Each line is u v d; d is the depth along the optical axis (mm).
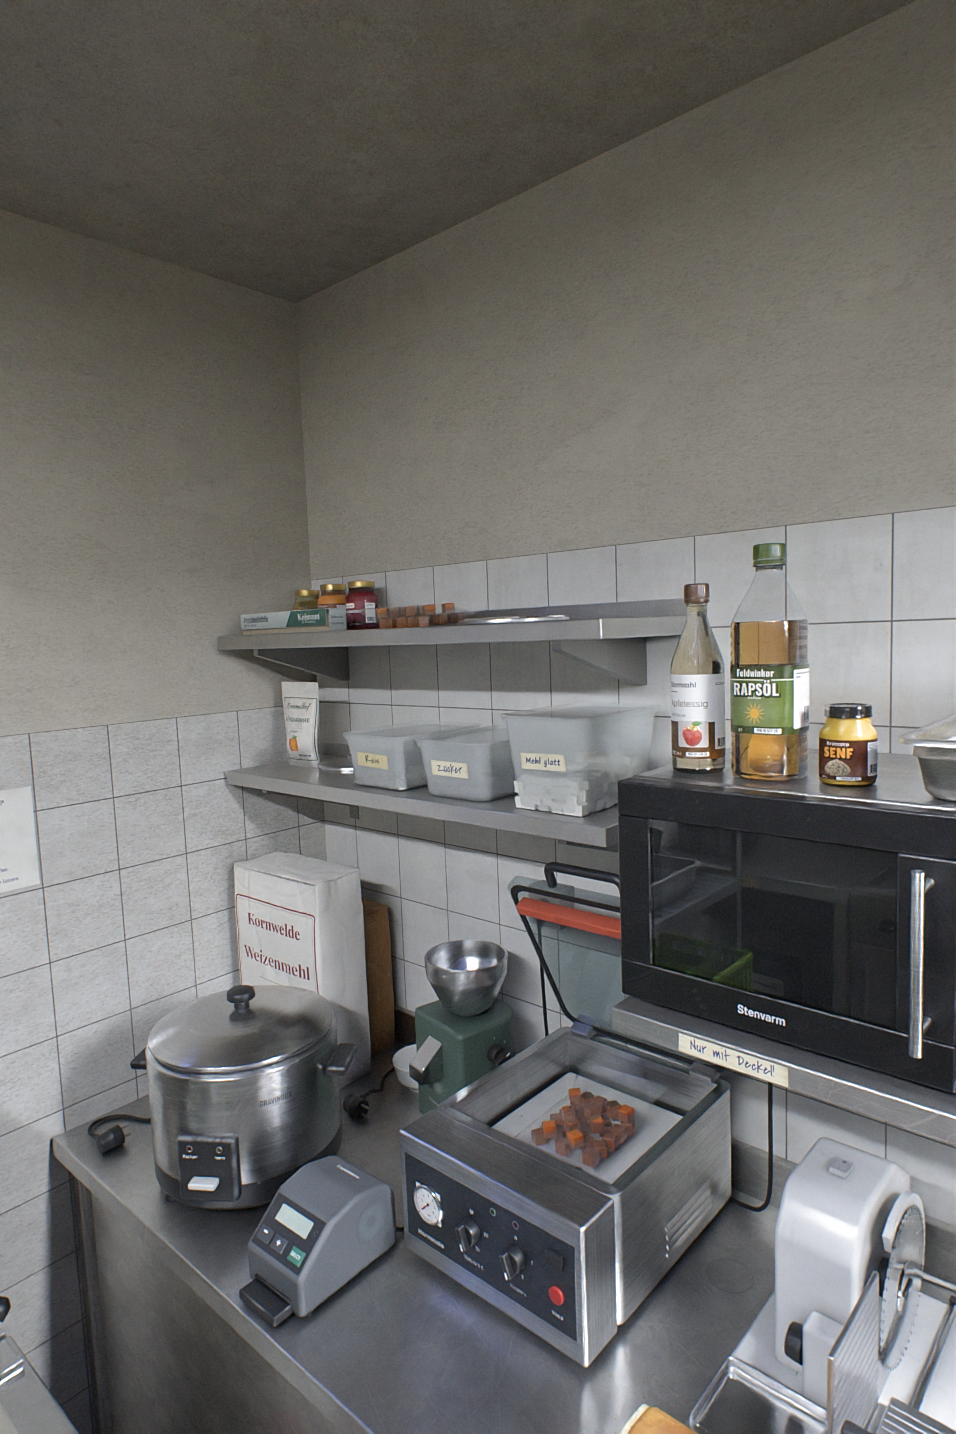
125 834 1728
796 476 1247
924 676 1158
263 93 1220
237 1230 1352
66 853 1641
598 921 1299
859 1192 1019
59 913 1636
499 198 1541
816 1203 1018
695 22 1110
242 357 1887
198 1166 1342
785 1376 1020
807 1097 1332
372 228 1636
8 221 1522
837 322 1188
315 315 1942
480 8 1070
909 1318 1040
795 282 1221
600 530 1484
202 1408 1384
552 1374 1069
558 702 1584
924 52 1085
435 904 1867
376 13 1072
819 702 1258
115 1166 1531
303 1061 1398
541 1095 1468
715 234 1293
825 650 1244
